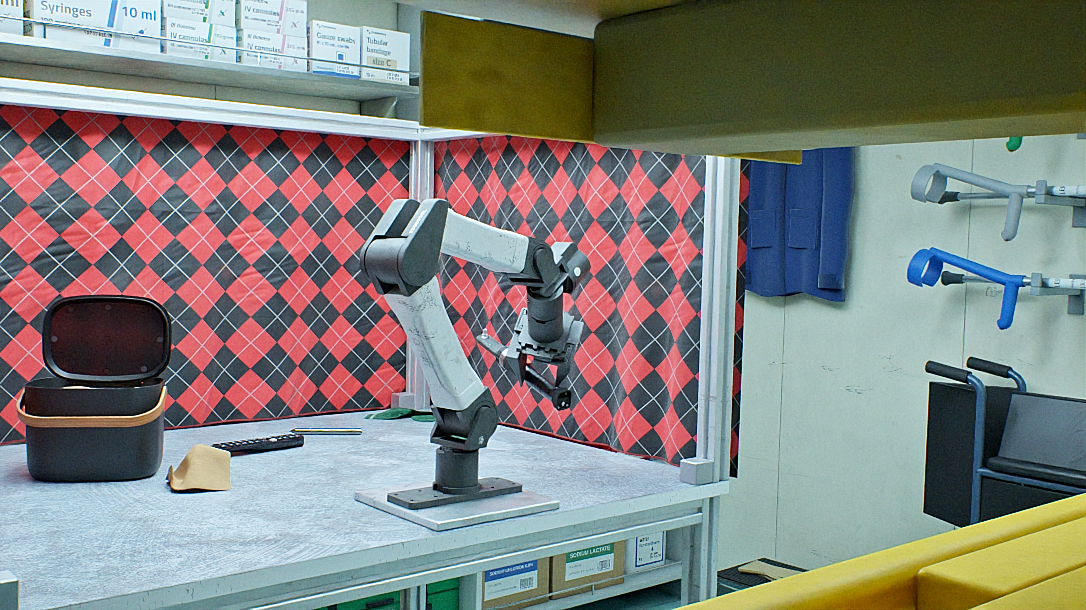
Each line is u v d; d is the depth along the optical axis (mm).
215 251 2169
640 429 1965
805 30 227
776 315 3483
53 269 1979
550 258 1643
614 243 2025
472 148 2341
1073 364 2766
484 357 2323
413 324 1486
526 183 2204
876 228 3197
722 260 1745
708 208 1761
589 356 2069
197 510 1511
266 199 2228
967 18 199
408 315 1479
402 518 1495
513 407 2254
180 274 2123
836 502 3323
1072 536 469
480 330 2335
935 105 205
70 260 1993
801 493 3423
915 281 2853
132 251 2058
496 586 3192
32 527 1405
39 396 1638
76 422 1636
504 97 262
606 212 2034
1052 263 2802
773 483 3506
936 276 2893
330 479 1722
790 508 3457
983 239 2944
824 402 3349
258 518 1477
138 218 2064
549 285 1677
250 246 2220
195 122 2121
